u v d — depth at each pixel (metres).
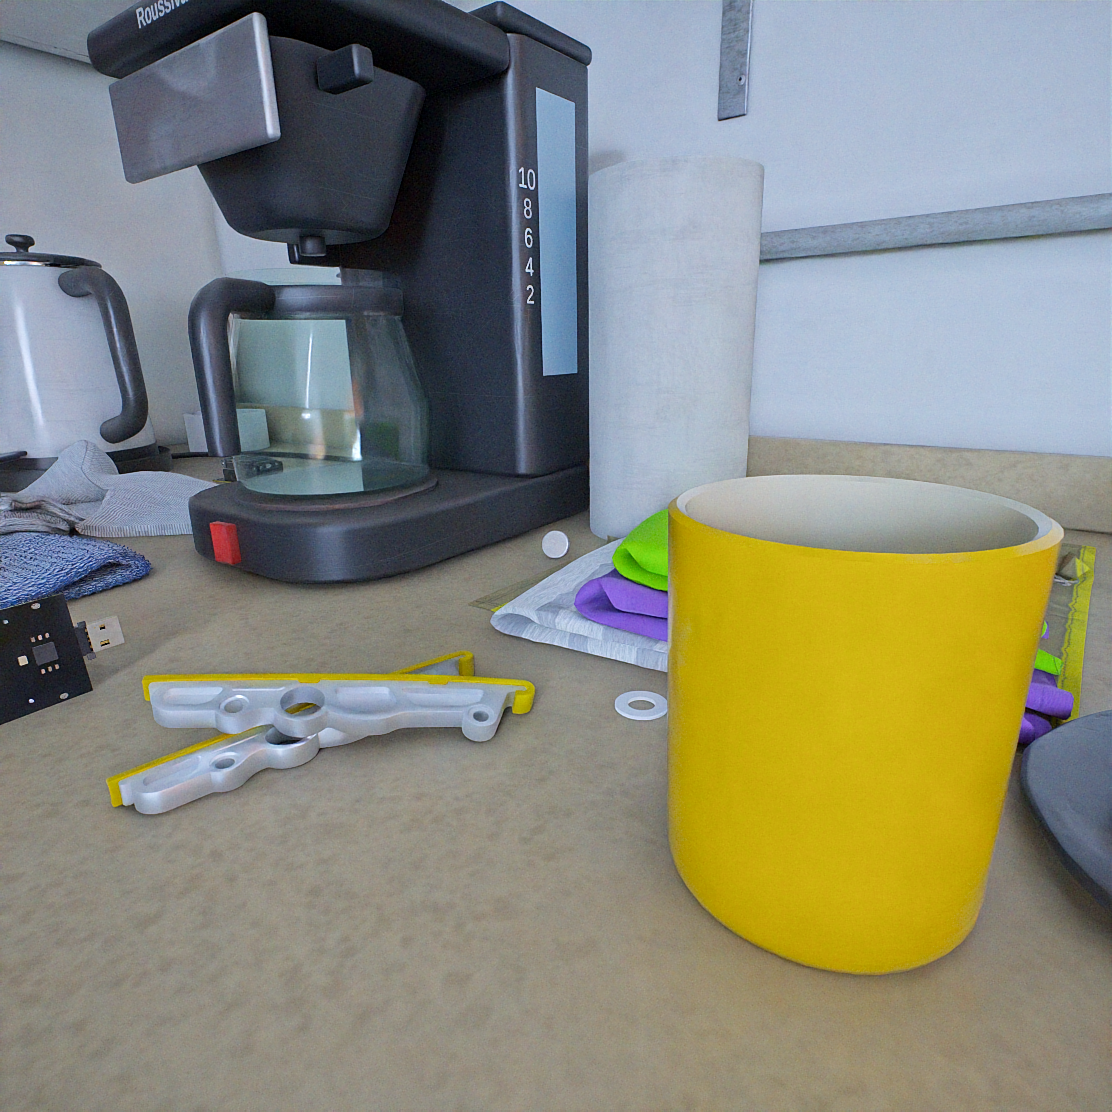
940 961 0.158
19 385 0.682
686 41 0.577
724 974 0.156
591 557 0.391
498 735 0.251
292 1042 0.143
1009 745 0.145
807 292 0.567
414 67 0.408
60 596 0.283
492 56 0.406
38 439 0.693
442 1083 0.135
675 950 0.162
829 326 0.564
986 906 0.173
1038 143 0.462
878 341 0.545
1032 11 0.449
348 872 0.188
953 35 0.475
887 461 0.548
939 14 0.477
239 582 0.421
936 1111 0.128
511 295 0.461
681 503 0.169
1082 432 0.485
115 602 0.392
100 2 0.713
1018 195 0.474
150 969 0.161
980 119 0.477
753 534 0.198
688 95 0.586
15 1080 0.138
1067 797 0.195
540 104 0.441
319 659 0.315
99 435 0.718
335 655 0.319
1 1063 0.141
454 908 0.175
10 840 0.204
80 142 0.886
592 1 0.615
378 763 0.236
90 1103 0.133
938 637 0.127
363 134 0.393
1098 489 0.474
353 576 0.400
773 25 0.537
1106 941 0.163
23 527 0.469
